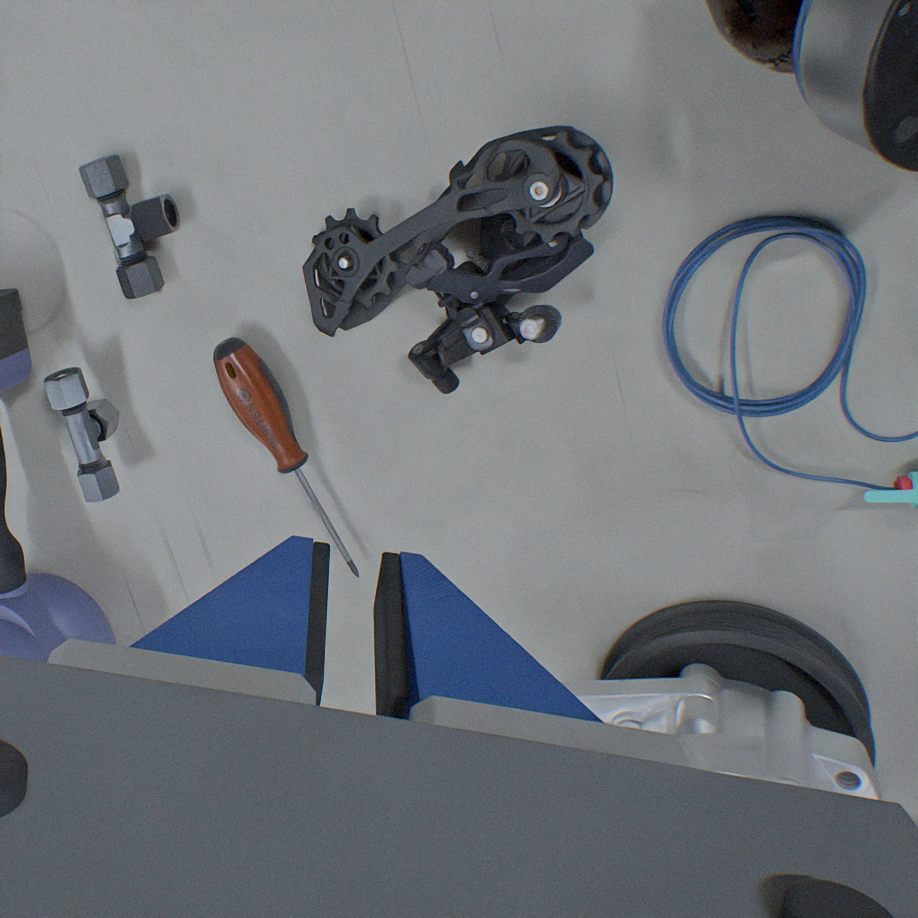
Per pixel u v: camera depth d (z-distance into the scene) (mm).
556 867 74
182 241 648
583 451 622
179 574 723
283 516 688
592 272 589
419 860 73
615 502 626
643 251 579
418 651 117
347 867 72
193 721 83
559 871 73
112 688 86
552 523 640
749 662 606
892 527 589
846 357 567
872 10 407
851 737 567
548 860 74
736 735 551
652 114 557
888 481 582
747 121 547
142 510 715
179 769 78
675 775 84
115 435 703
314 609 128
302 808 76
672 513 619
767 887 74
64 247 671
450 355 604
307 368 652
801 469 592
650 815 79
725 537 615
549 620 660
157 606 735
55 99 643
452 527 658
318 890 70
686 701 575
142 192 646
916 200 538
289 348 651
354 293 603
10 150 661
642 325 591
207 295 655
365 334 635
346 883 70
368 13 579
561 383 613
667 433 605
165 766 79
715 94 547
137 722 83
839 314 563
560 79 564
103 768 78
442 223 566
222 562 711
